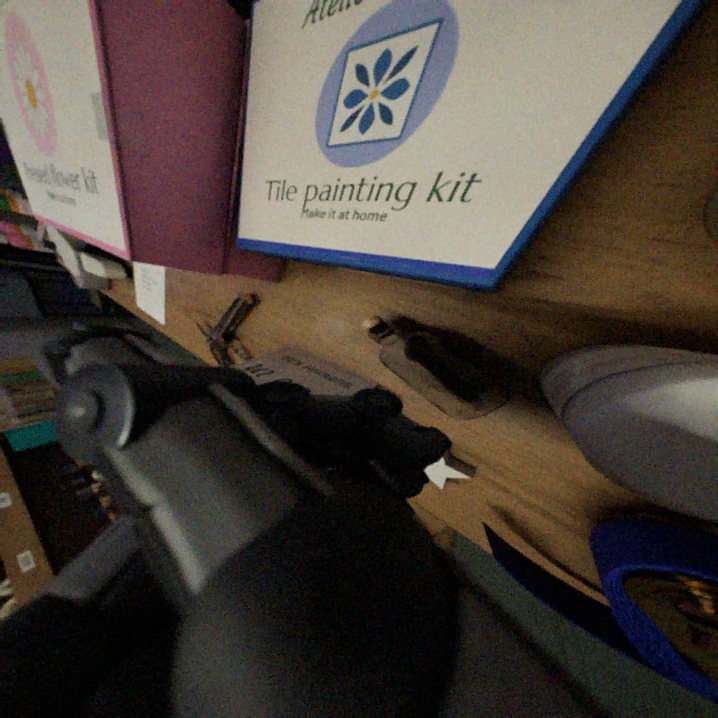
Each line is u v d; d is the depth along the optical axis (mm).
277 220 117
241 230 133
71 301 2609
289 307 205
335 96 85
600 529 114
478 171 71
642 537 100
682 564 87
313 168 98
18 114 135
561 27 55
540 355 120
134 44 81
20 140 148
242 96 108
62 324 2370
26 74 112
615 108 55
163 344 1929
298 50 86
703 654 94
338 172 93
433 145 74
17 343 1900
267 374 174
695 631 91
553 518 143
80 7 75
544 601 129
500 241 74
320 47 82
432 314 142
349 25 76
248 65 99
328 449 76
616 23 51
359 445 77
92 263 346
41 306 2065
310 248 112
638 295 95
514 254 73
